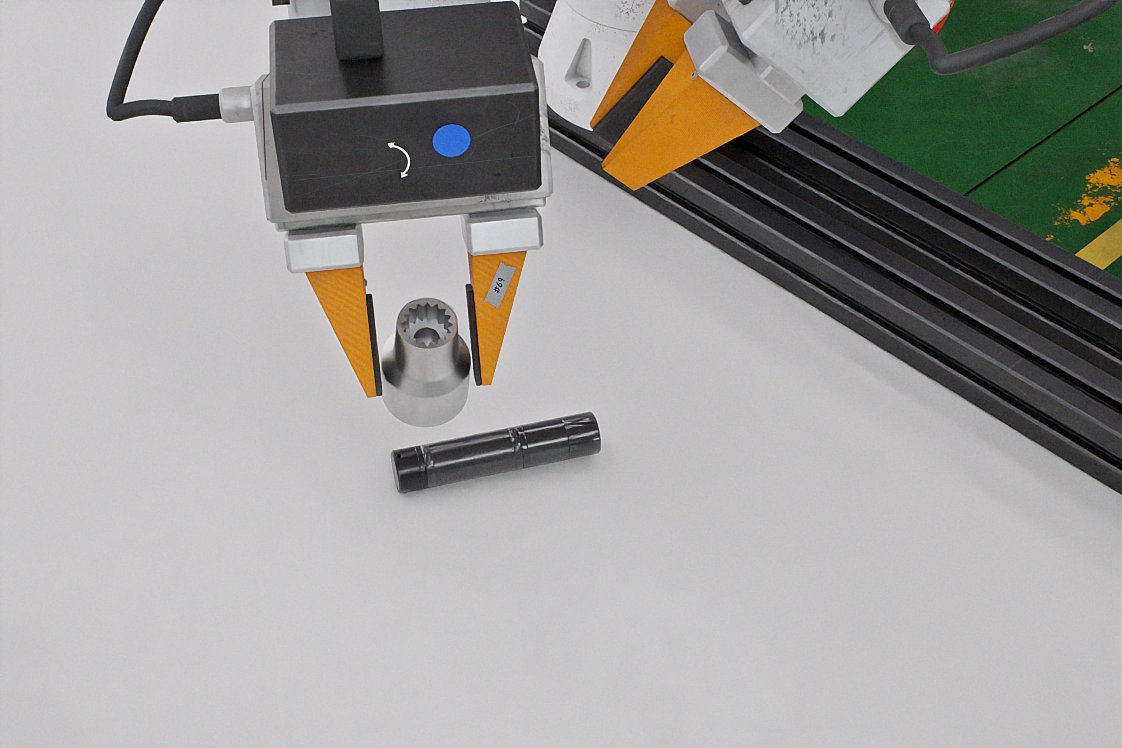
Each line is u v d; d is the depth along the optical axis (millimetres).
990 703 798
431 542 876
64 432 938
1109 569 861
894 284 973
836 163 1065
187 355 987
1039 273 981
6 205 1100
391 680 809
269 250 1063
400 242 1069
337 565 864
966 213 1026
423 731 786
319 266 501
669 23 481
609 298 1027
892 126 2723
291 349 991
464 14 422
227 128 1167
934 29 980
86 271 1047
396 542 876
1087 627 833
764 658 818
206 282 1039
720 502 897
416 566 863
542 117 494
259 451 927
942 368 957
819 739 783
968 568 862
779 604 844
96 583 855
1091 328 961
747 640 827
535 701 799
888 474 913
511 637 828
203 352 989
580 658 818
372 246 1066
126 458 923
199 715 793
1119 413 901
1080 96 2790
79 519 888
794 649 822
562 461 921
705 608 842
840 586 853
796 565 863
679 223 1079
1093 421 888
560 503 897
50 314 1016
